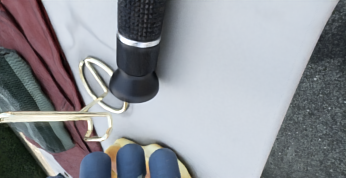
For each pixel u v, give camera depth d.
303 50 0.111
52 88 0.327
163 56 0.168
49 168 6.529
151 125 0.239
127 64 0.144
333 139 0.919
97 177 0.098
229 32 0.126
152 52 0.141
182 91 0.178
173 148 0.238
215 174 0.218
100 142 0.369
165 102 0.200
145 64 0.145
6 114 0.163
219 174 0.214
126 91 0.156
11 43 0.320
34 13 0.240
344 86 0.788
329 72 0.787
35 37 0.269
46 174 7.769
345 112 0.835
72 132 0.400
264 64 0.125
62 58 0.272
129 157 0.105
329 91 0.822
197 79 0.161
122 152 0.107
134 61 0.142
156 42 0.139
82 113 0.197
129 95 0.157
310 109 0.899
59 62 0.266
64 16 0.218
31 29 0.264
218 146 0.191
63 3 0.207
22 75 0.321
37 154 6.331
